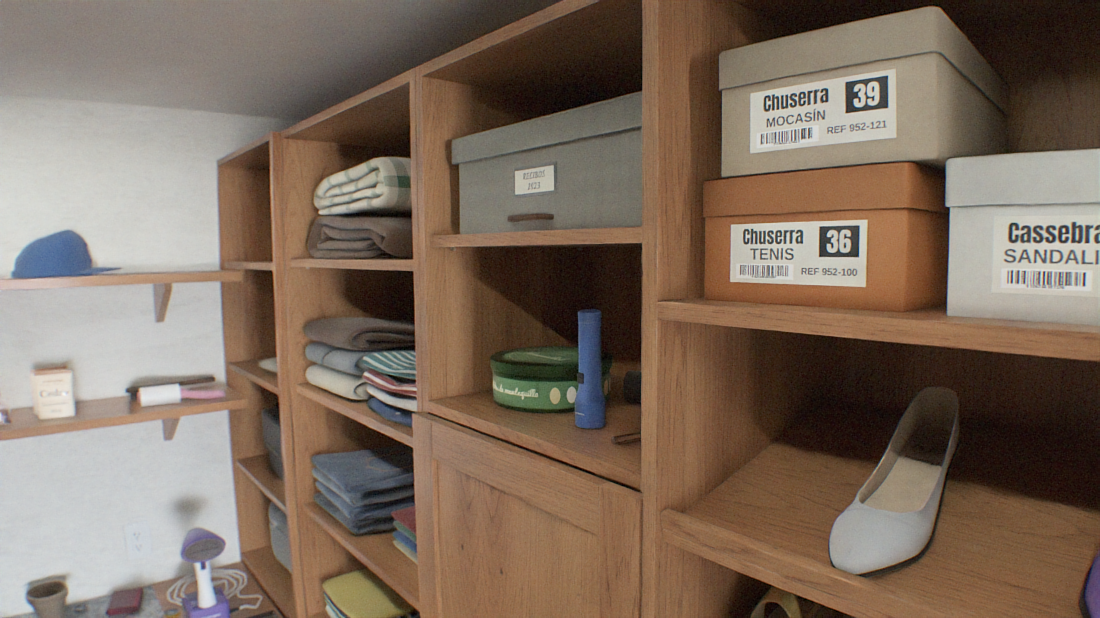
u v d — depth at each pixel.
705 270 0.626
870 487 0.604
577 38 0.801
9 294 1.540
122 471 1.749
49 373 1.474
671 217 0.624
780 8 0.692
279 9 1.088
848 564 0.510
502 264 1.092
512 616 0.847
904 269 0.485
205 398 1.717
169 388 1.652
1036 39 0.669
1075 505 0.541
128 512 1.762
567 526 0.749
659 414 0.628
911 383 0.807
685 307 0.591
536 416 0.910
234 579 1.866
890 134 0.488
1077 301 0.396
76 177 1.635
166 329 1.820
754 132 0.573
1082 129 0.643
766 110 0.563
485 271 1.069
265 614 1.656
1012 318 0.427
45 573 1.608
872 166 0.495
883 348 0.833
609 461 0.713
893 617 0.466
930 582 0.493
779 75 0.549
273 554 1.967
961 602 0.464
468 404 0.984
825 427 0.794
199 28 1.155
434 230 0.999
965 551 0.519
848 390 0.872
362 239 1.322
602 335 1.231
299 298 1.512
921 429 0.663
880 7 0.675
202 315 1.888
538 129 0.819
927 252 0.517
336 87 1.645
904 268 0.485
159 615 1.634
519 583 0.830
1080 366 0.660
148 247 1.775
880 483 0.612
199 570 1.588
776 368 0.777
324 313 1.555
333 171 1.550
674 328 0.637
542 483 0.768
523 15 1.160
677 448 0.651
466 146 0.946
